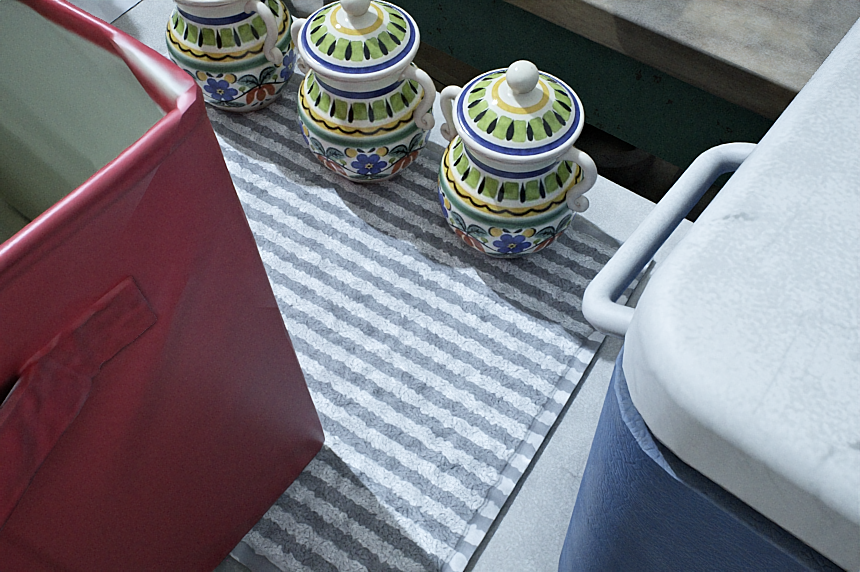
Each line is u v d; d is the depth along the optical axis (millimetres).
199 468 360
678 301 217
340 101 539
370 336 529
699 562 262
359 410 499
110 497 312
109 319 257
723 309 215
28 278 221
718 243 228
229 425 361
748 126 677
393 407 500
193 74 600
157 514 351
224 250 291
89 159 354
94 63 278
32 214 496
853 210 234
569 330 532
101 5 733
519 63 465
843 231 230
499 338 528
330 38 514
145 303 266
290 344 371
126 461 307
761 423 198
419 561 446
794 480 197
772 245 227
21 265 217
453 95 516
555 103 479
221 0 554
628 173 1262
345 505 464
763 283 220
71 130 343
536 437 488
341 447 485
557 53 753
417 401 502
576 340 527
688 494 234
